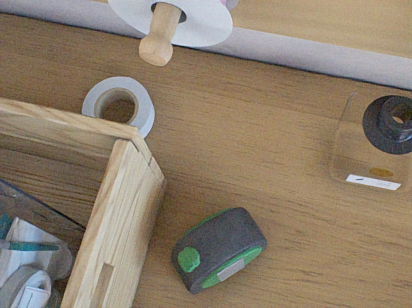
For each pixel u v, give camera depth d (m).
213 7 0.291
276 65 0.501
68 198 0.455
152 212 0.429
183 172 0.464
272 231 0.440
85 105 0.473
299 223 0.441
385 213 0.438
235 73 0.493
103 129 0.342
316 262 0.429
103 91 0.476
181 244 0.381
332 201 0.445
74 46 0.517
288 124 0.471
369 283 0.420
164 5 0.300
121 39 0.516
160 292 0.431
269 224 0.442
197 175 0.462
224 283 0.429
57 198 0.456
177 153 0.471
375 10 0.325
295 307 0.418
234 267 0.387
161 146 0.474
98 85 0.479
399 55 0.364
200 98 0.487
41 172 0.465
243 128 0.474
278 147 0.465
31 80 0.508
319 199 0.446
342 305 0.416
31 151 0.449
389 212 0.438
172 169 0.466
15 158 0.472
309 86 0.482
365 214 0.439
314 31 0.364
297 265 0.429
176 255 0.387
